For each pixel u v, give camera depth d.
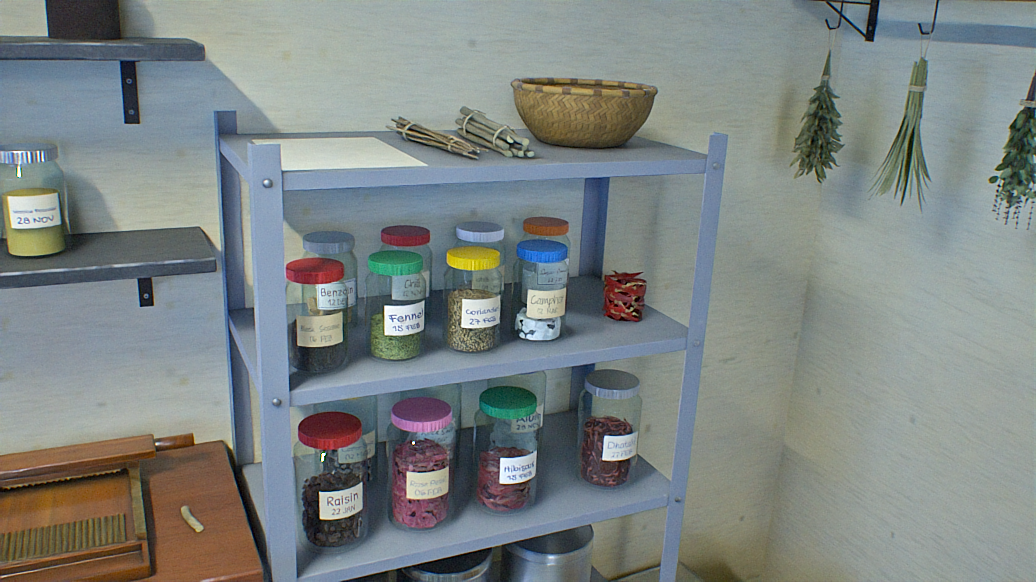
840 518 2.160
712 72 1.889
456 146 1.354
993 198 1.705
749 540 2.390
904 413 1.953
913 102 1.570
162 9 1.398
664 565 1.690
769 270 2.129
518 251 1.464
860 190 2.014
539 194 1.794
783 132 2.022
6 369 1.453
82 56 1.177
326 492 1.376
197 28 1.429
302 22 1.498
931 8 1.793
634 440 1.630
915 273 1.893
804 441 2.255
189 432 1.623
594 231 1.872
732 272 2.079
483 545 1.489
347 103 1.572
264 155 1.142
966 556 1.830
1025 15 1.607
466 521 1.527
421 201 1.688
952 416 1.837
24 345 1.455
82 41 1.189
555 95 1.431
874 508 2.056
